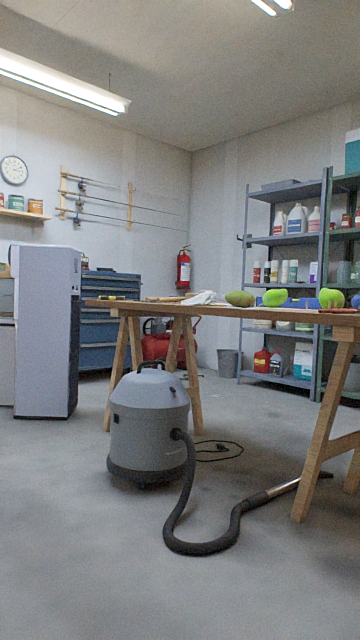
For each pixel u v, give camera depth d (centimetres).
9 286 308.9
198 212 489.0
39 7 254.6
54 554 128.0
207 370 464.6
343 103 360.1
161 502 162.9
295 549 135.5
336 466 205.7
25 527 142.1
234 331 450.4
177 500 165.0
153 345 423.4
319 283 333.2
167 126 425.2
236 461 207.1
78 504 158.9
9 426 247.0
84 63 314.7
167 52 296.3
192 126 422.8
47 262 255.7
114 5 250.3
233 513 150.1
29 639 96.4
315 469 147.1
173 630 100.6
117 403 172.5
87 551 130.2
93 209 416.7
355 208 352.5
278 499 169.1
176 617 104.8
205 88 345.1
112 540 136.5
